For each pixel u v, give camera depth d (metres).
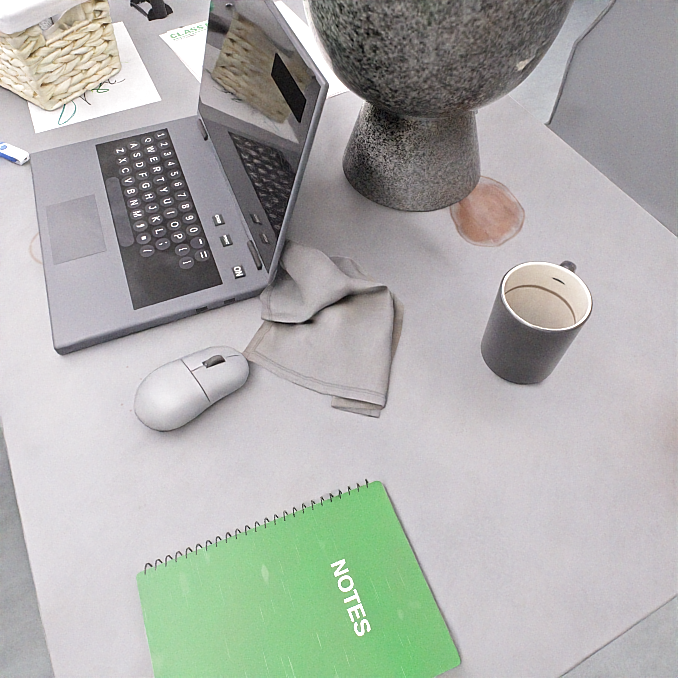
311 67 0.450
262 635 0.414
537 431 0.519
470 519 0.474
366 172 0.675
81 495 0.485
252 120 0.579
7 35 0.700
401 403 0.535
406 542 0.452
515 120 0.785
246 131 0.599
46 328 0.585
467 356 0.565
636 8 0.936
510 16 0.452
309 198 0.695
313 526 0.459
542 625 0.428
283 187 0.528
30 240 0.656
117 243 0.630
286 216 0.531
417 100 0.527
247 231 0.634
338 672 0.401
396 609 0.424
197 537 0.465
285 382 0.548
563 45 2.264
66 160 0.711
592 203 0.690
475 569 0.451
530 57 0.507
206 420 0.525
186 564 0.442
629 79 0.998
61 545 0.462
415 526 0.470
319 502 0.470
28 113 0.796
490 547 0.461
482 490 0.488
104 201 0.668
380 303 0.580
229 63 0.622
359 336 0.565
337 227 0.667
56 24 0.745
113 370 0.556
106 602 0.437
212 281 0.598
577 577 0.447
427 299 0.606
